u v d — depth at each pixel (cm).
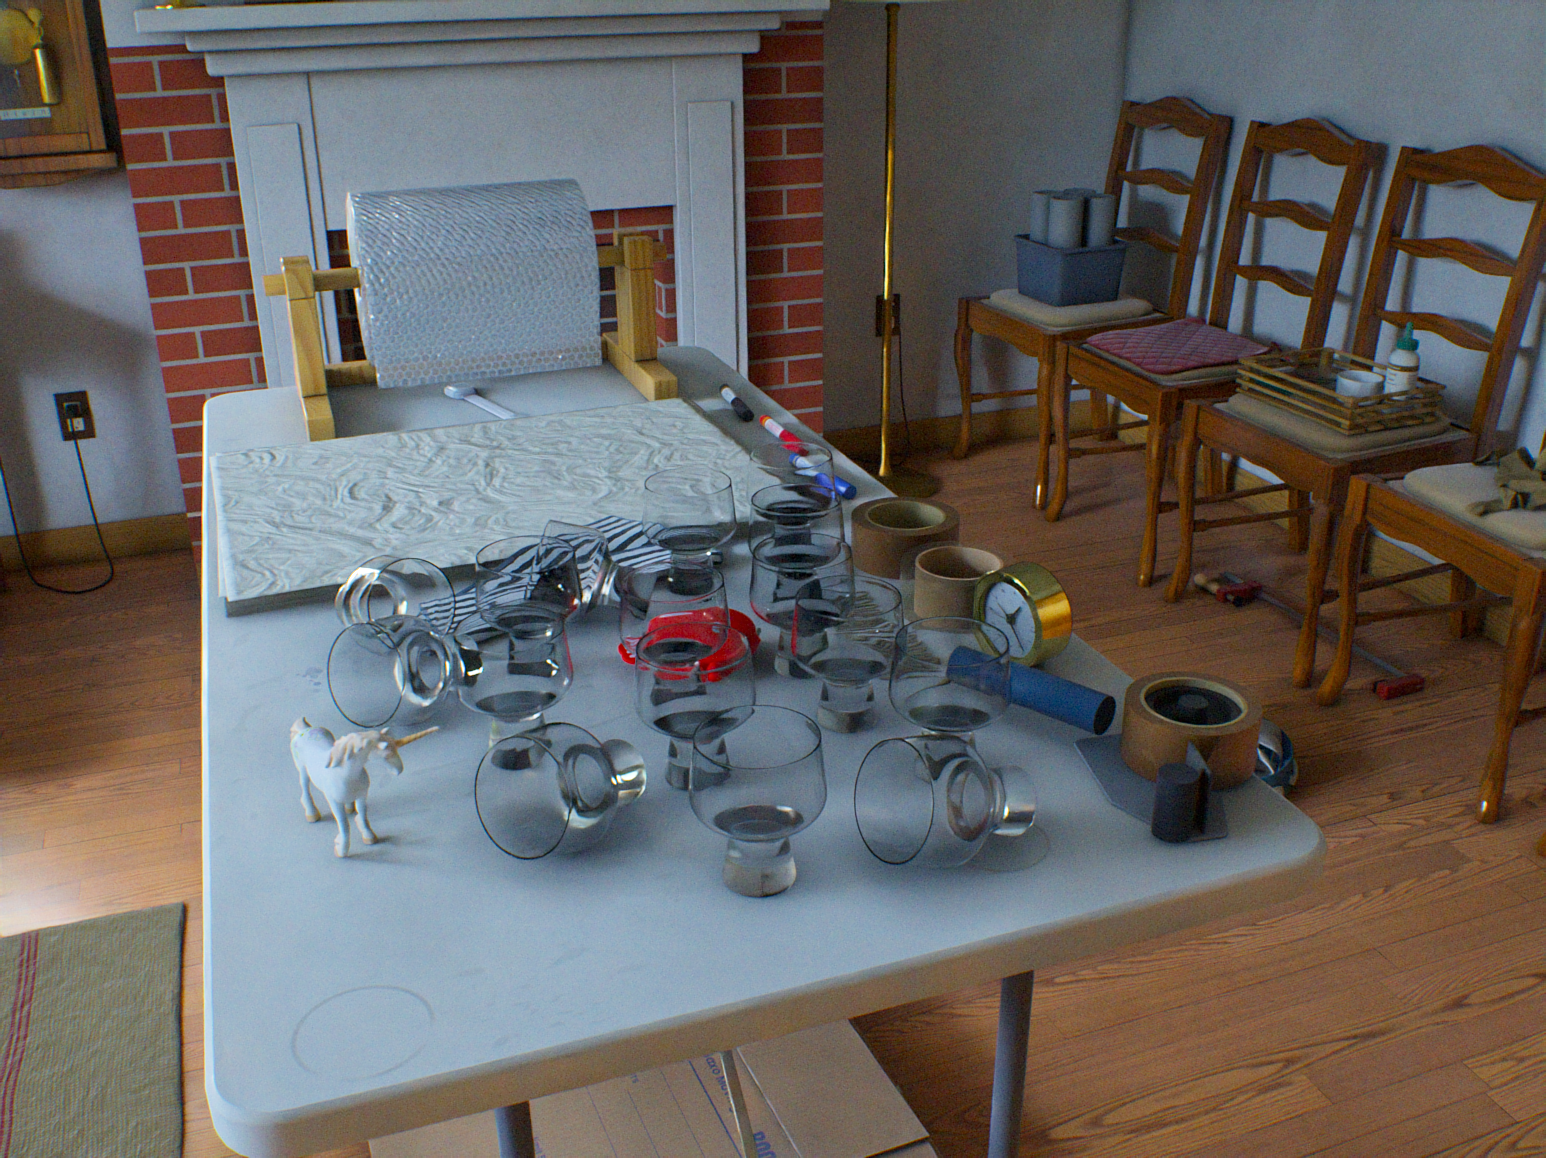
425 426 191.5
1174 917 95.8
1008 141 385.3
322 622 135.5
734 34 306.2
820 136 330.5
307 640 132.0
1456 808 237.5
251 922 93.2
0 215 308.7
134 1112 175.7
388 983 87.6
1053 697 113.2
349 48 281.1
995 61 375.5
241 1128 77.7
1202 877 96.8
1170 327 339.4
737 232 327.1
